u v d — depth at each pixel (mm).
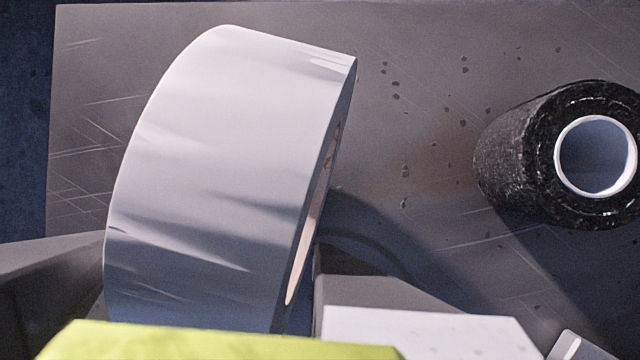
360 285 70
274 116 80
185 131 78
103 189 190
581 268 176
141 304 83
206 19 189
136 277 80
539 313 177
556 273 177
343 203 183
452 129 181
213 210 75
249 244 75
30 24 1061
